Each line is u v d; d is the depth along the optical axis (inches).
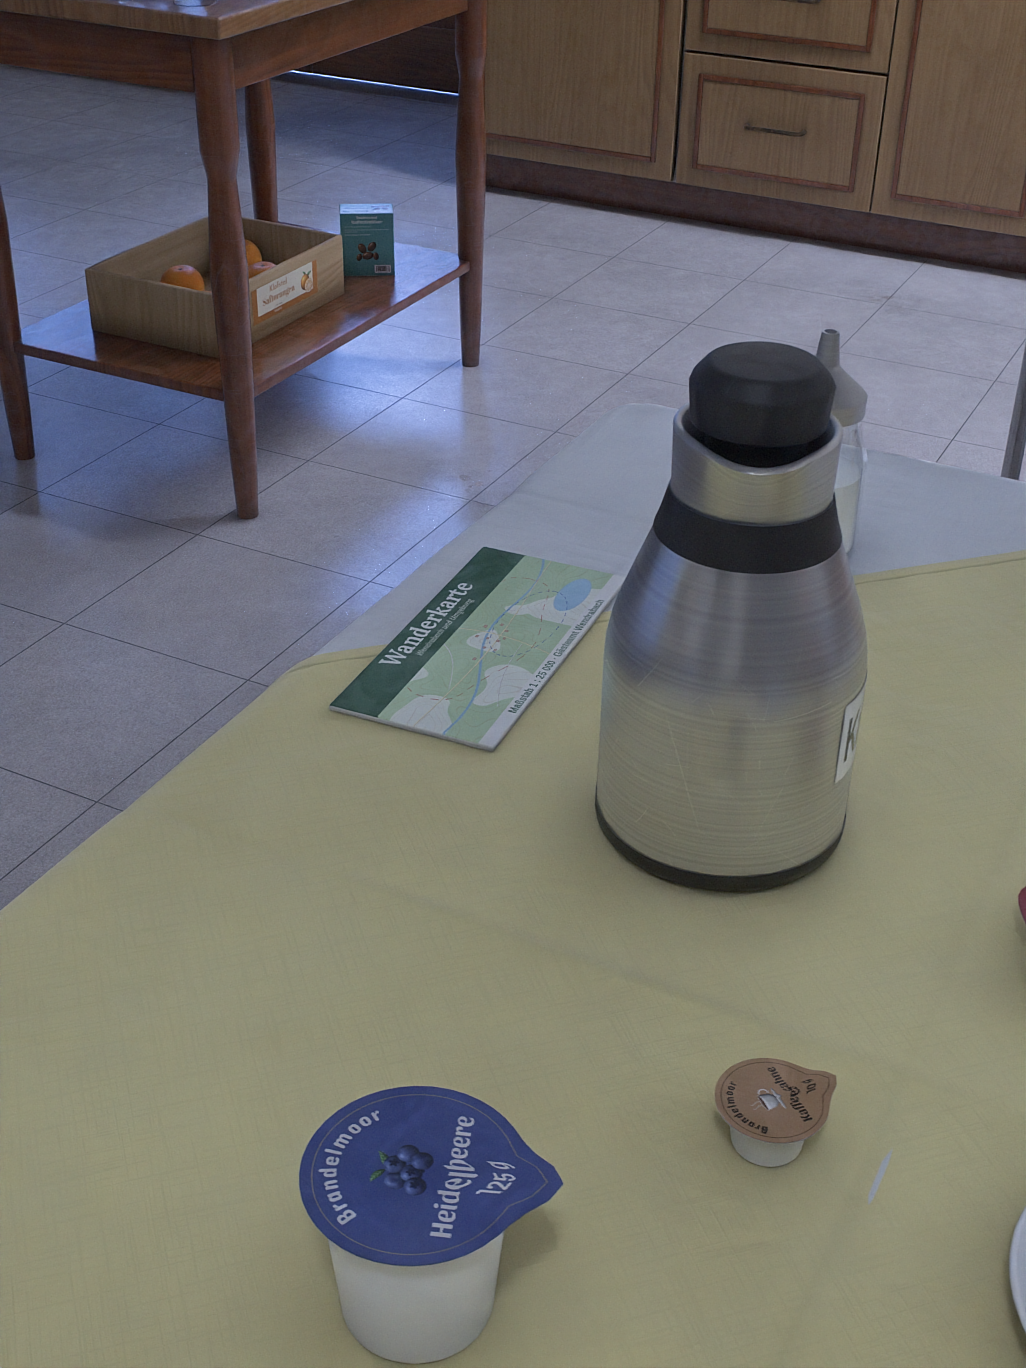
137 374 108.15
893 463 47.86
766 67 153.78
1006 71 144.29
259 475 115.17
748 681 28.78
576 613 39.87
